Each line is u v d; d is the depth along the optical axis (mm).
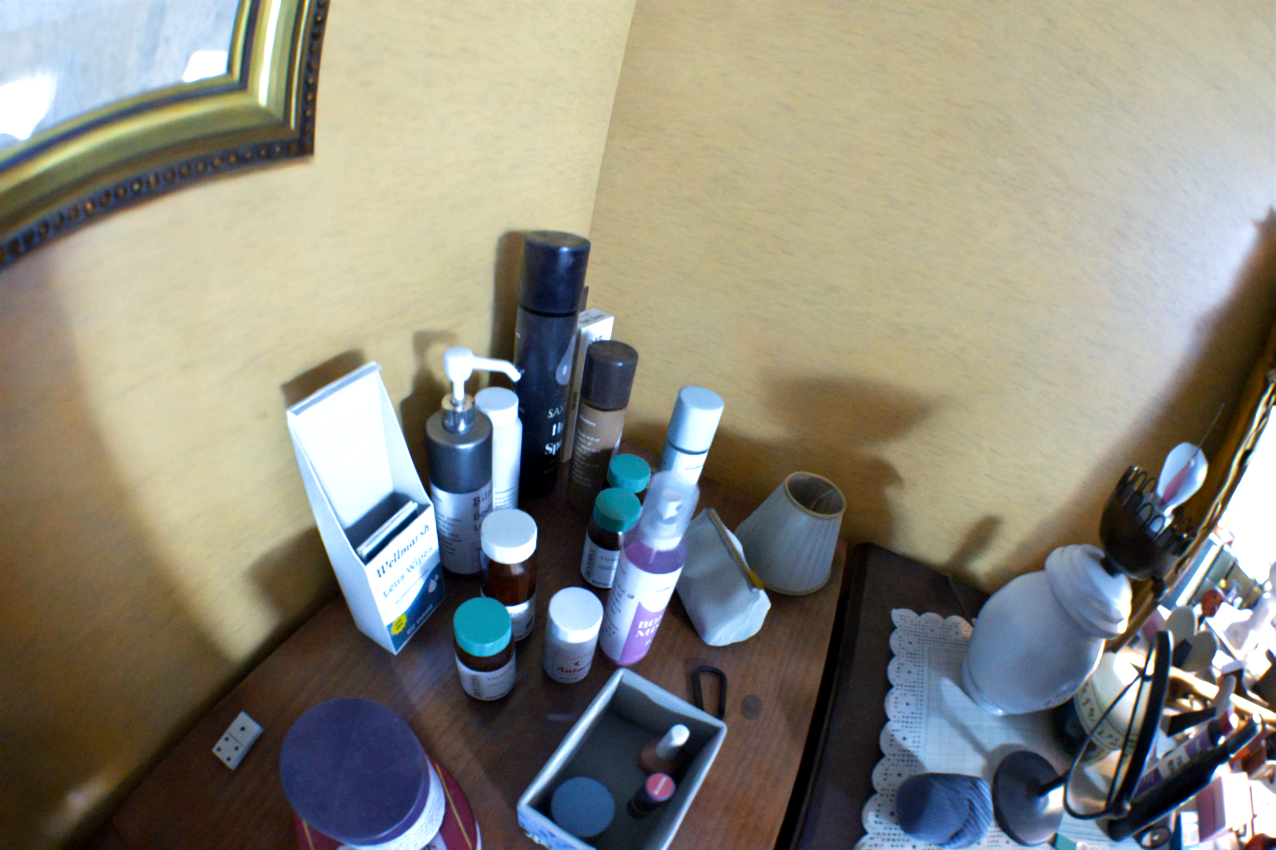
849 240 483
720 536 460
